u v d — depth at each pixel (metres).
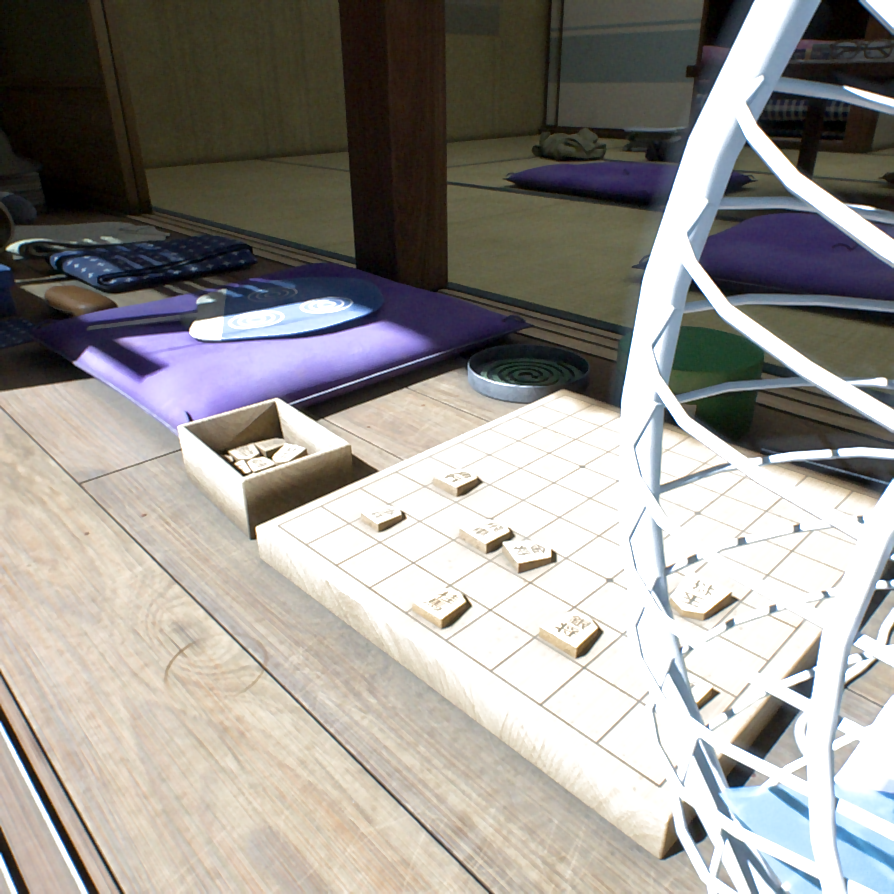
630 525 0.119
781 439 0.708
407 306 0.951
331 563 0.487
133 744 0.391
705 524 0.524
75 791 0.366
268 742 0.392
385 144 1.073
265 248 1.522
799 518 0.530
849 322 1.034
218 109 3.012
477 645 0.416
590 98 4.028
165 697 0.421
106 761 0.382
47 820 0.348
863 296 1.037
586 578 0.470
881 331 0.996
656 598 0.137
